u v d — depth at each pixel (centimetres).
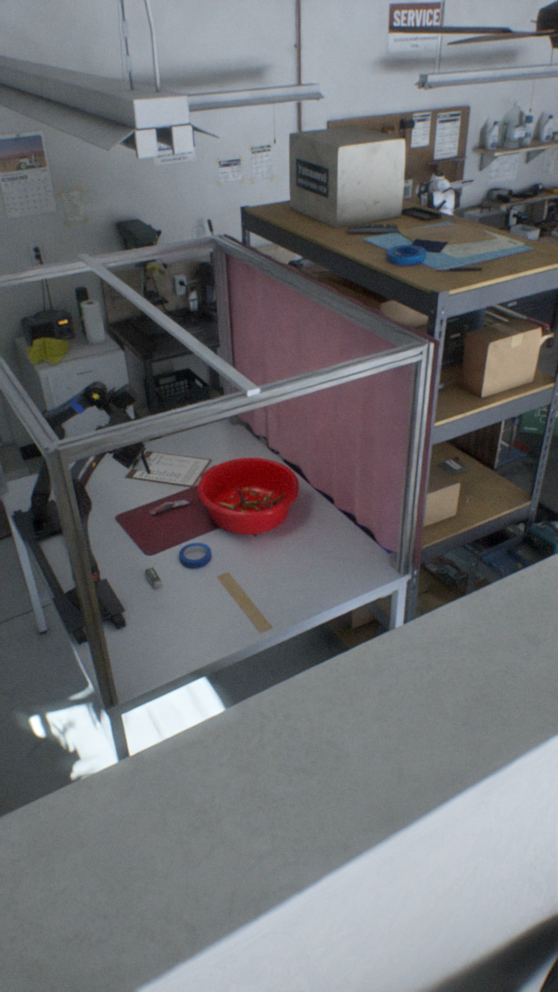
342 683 56.8
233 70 445.2
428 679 57.0
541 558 275.9
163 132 119.5
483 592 65.0
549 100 578.2
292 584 258.6
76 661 344.4
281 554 272.5
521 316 301.9
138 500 303.7
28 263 437.1
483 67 533.5
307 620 244.3
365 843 46.3
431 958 64.7
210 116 451.1
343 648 340.1
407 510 245.0
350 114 497.8
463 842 55.9
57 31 389.0
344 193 266.6
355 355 255.9
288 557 270.9
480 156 569.7
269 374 316.7
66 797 49.3
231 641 236.7
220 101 397.9
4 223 420.3
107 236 453.2
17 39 381.6
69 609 245.6
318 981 54.3
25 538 278.1
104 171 434.7
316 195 277.8
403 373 234.8
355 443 273.9
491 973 76.6
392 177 273.0
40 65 168.8
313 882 44.4
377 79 495.8
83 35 396.1
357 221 274.8
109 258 290.7
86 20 393.4
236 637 238.1
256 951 47.0
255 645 236.5
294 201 293.3
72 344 440.1
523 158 592.4
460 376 265.7
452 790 49.2
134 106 110.4
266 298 299.1
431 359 216.9
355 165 263.4
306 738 52.7
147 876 44.8
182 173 458.7
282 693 56.1
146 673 226.6
